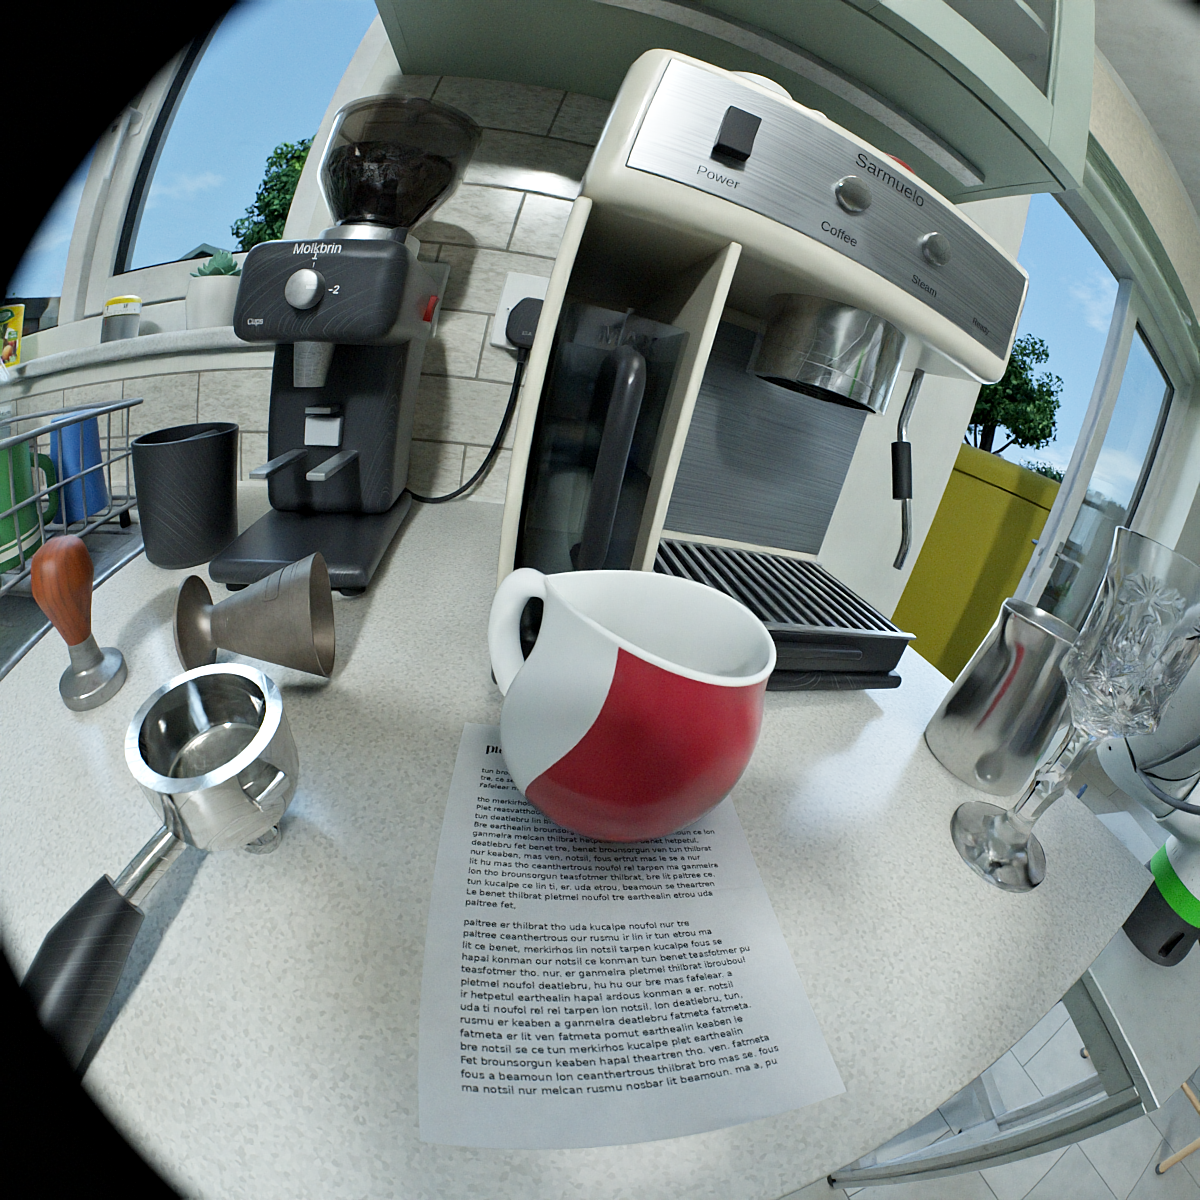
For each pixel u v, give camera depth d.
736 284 0.234
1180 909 0.300
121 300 0.156
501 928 0.125
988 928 0.167
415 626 0.257
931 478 0.742
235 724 0.113
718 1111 0.088
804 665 0.292
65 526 0.121
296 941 0.087
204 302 0.237
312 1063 0.058
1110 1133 0.434
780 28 0.166
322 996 0.078
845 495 0.698
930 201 0.172
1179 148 0.407
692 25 0.168
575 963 0.123
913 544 0.802
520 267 0.389
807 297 0.217
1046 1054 0.715
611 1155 0.070
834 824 0.214
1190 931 0.285
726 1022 0.117
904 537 0.319
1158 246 0.591
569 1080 0.088
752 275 0.209
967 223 0.186
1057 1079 0.636
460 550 0.371
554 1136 0.071
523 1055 0.090
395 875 0.126
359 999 0.083
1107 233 0.736
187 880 0.077
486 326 0.410
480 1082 0.078
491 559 0.372
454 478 0.481
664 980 0.126
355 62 0.192
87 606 0.088
